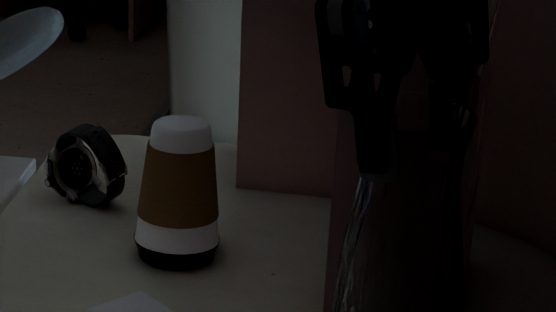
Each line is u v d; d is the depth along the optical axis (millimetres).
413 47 714
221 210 1130
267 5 1087
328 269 899
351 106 705
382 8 702
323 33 699
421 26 727
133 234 1093
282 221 1108
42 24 432
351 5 680
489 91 959
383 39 720
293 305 983
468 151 827
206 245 1029
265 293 1000
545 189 1034
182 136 994
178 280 1021
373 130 720
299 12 1081
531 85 1016
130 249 1069
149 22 4161
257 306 983
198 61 2767
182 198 1008
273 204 1138
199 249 1026
